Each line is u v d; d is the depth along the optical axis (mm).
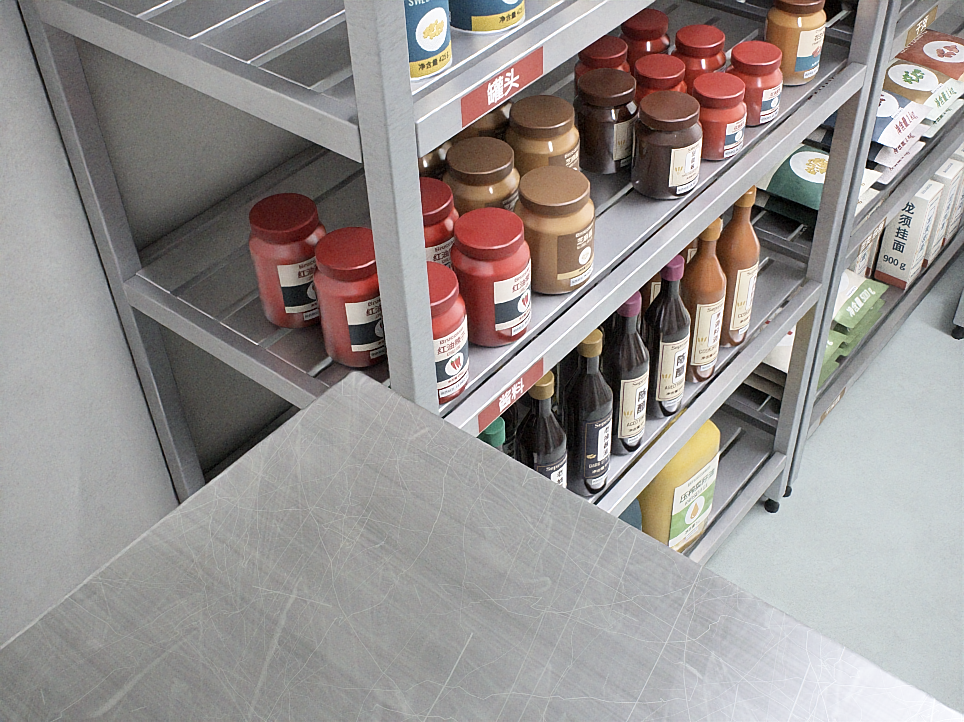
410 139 904
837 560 2248
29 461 1406
